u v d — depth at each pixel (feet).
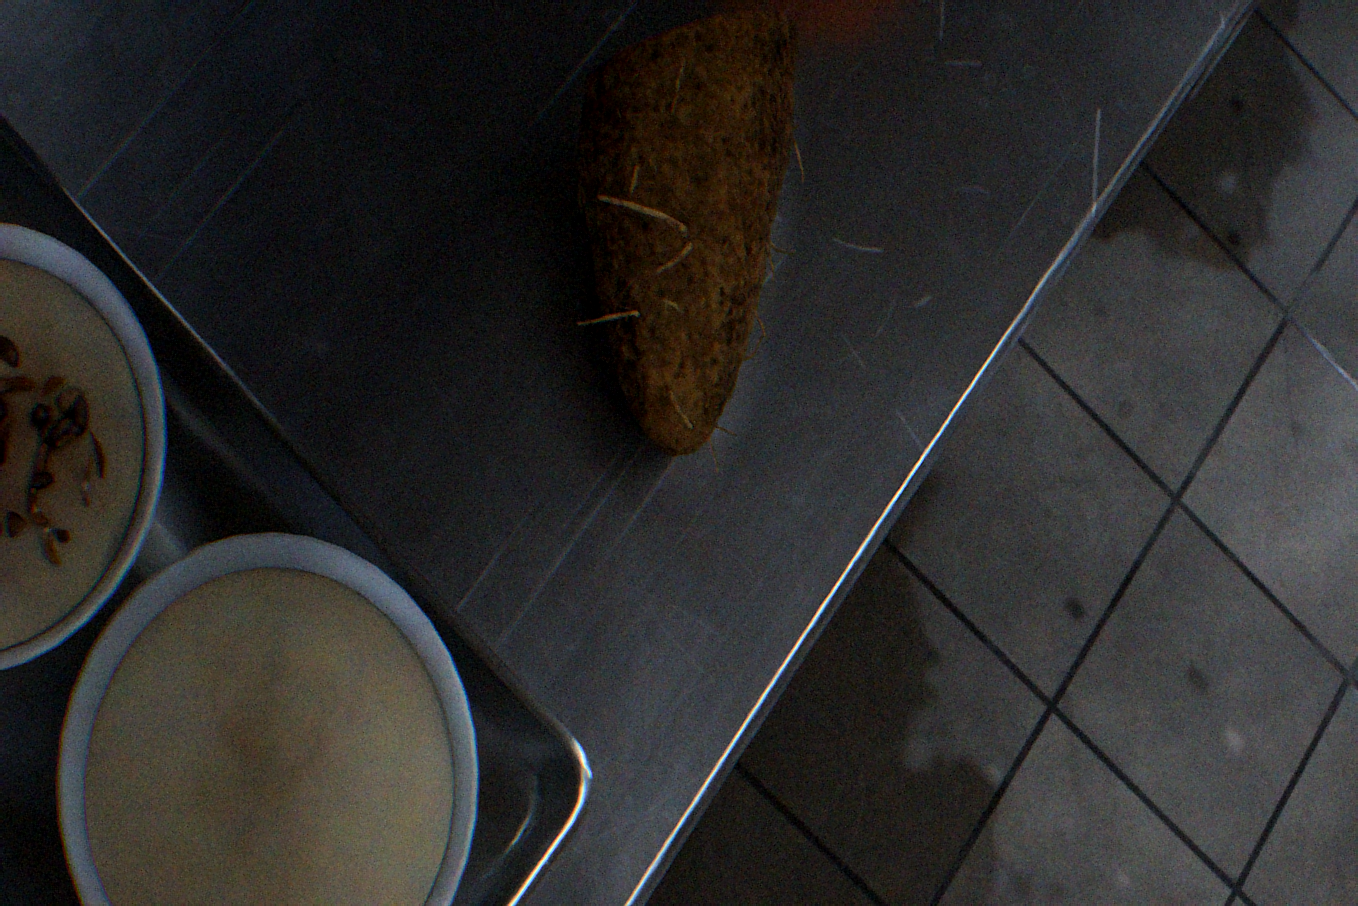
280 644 1.928
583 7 2.351
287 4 2.197
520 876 2.072
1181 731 5.520
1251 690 5.636
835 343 2.403
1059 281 5.645
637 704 2.217
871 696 5.173
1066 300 5.642
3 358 1.855
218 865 1.864
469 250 2.235
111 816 1.827
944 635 5.290
